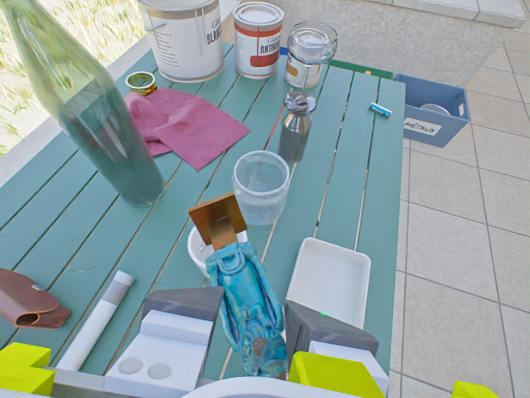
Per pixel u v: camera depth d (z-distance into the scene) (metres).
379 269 0.381
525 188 1.382
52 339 0.316
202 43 0.528
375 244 0.402
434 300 1.051
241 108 0.556
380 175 0.475
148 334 0.081
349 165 0.484
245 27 0.516
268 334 0.131
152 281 0.358
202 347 0.080
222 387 0.056
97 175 0.449
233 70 0.629
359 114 0.562
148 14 0.477
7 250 0.372
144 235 0.394
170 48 0.523
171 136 0.487
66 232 0.391
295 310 0.122
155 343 0.077
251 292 0.148
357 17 1.367
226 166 0.471
